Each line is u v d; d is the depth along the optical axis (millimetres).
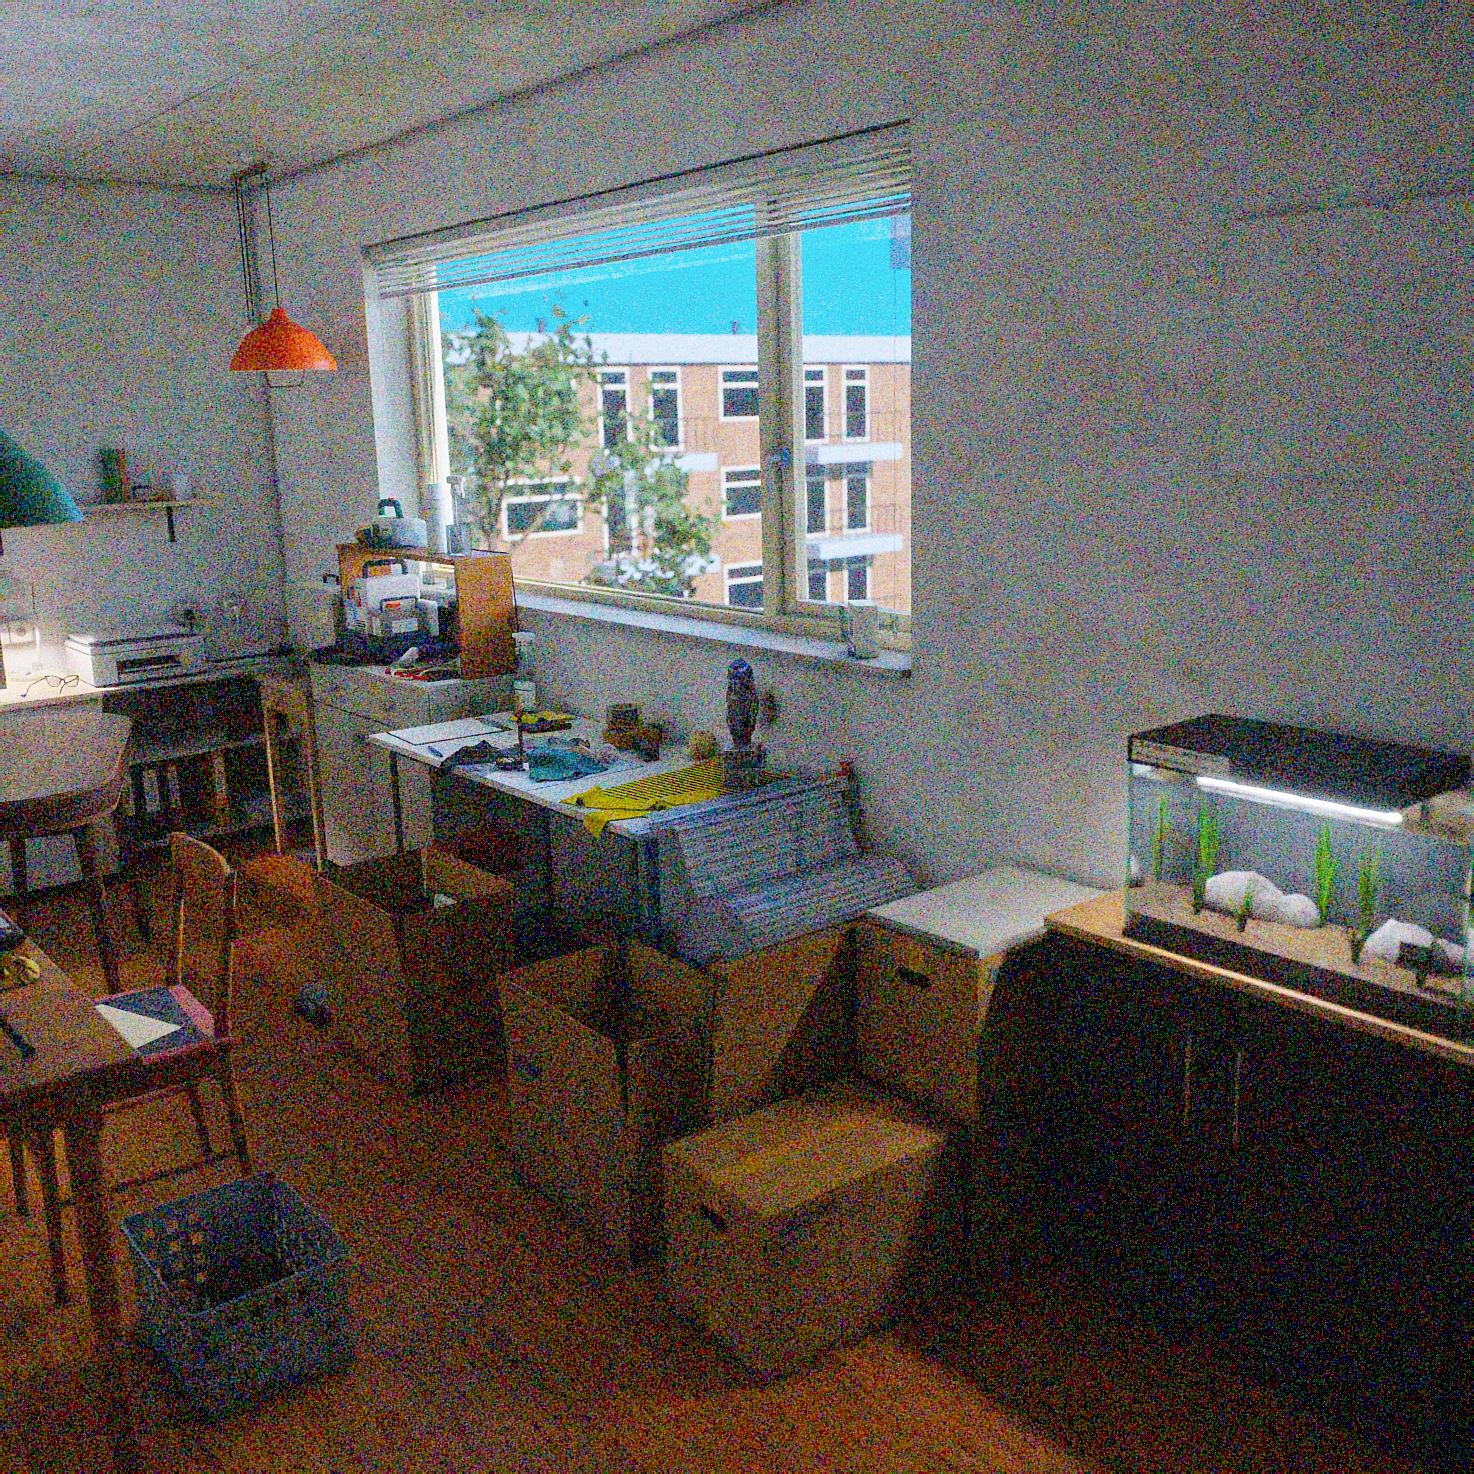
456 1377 2606
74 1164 2239
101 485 5827
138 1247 2764
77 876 5343
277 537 6312
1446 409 2376
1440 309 2359
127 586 5950
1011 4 2917
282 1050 3972
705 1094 2844
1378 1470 2320
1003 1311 2750
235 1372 2517
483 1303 2820
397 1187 3252
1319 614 2606
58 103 4287
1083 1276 2835
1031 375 3023
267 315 6069
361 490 5626
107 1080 2824
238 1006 4278
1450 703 2447
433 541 4765
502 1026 3827
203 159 5276
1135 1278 2681
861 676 3574
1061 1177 2786
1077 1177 2754
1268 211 2562
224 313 6026
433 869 4121
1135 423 2844
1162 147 2704
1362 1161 2279
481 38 3677
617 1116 2882
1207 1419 2446
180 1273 2823
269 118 4587
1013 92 2947
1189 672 2838
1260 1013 2382
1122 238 2802
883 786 3574
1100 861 3083
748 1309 2578
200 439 6043
